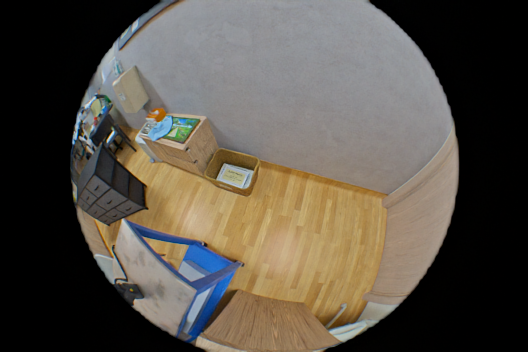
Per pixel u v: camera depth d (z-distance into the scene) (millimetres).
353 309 515
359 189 1062
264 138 936
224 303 662
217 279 354
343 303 584
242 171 1198
